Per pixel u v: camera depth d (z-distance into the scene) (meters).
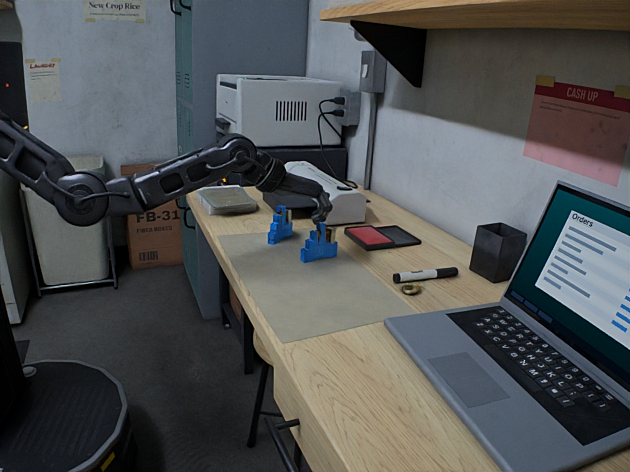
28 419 1.061
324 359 0.615
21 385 1.149
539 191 0.851
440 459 0.459
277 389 0.689
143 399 1.526
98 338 1.834
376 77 1.281
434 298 0.795
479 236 0.880
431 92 1.117
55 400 1.142
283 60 1.761
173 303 2.151
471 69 0.979
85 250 2.098
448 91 1.059
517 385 0.553
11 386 1.090
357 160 1.504
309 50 1.762
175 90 2.320
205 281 1.967
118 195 0.701
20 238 2.026
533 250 0.722
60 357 1.689
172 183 0.742
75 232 2.046
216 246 0.957
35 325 1.871
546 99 0.808
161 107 2.322
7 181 1.862
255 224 1.088
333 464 0.478
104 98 2.187
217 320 2.041
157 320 2.002
